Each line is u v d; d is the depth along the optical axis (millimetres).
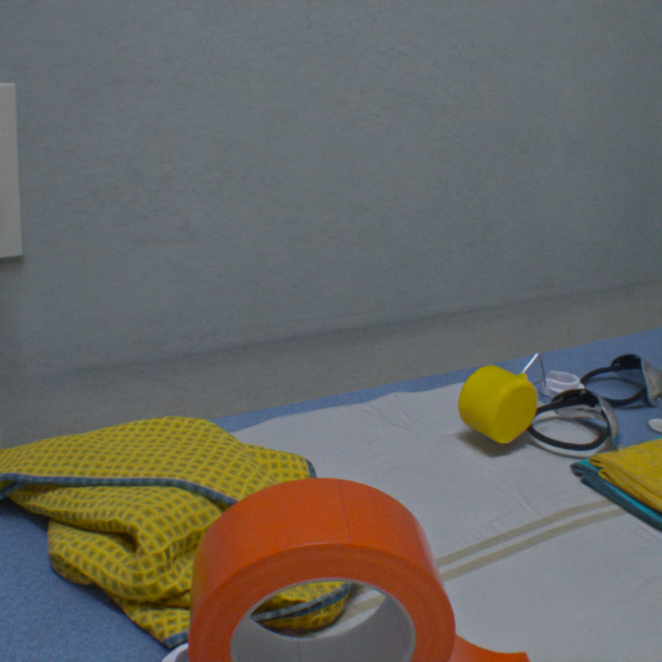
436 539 451
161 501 389
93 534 394
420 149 678
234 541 289
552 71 728
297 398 694
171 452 437
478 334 783
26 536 425
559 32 717
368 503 302
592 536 459
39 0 485
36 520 441
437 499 491
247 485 422
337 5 596
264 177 612
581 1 719
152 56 536
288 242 641
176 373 626
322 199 644
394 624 320
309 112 613
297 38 588
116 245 567
